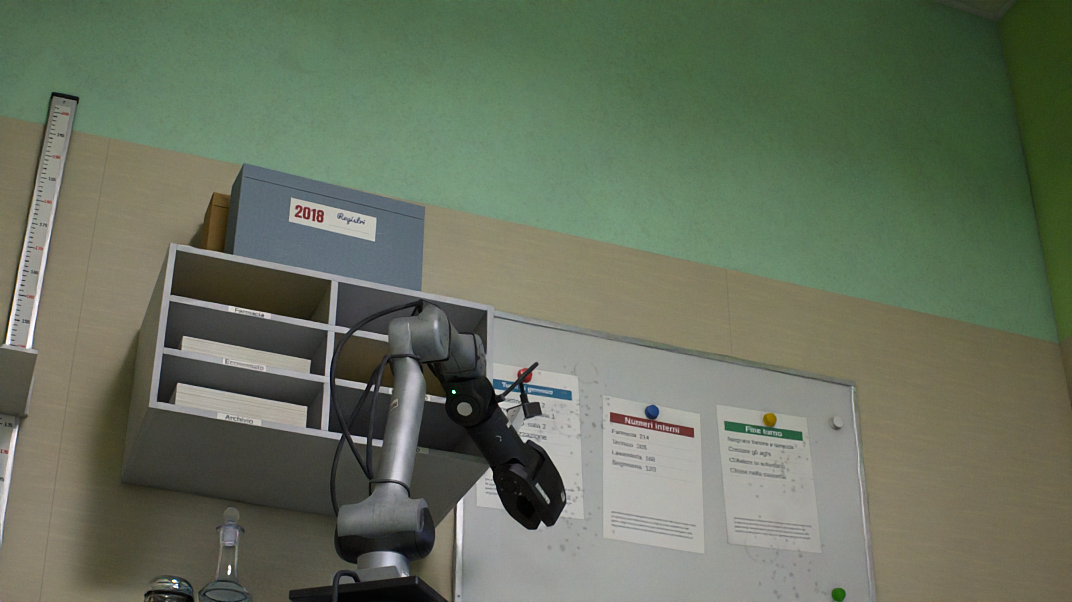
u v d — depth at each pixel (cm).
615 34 357.3
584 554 291.0
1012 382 355.1
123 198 289.3
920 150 379.2
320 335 258.8
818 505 316.6
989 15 413.4
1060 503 344.0
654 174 342.1
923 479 331.7
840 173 364.5
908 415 338.3
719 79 363.4
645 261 329.8
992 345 358.0
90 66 299.9
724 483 310.2
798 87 372.5
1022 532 335.8
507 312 310.7
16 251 275.8
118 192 289.5
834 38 386.0
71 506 258.5
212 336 258.9
